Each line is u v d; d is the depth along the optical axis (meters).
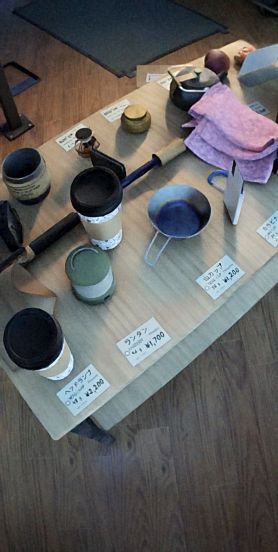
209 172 0.855
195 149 0.868
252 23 2.366
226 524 1.136
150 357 0.685
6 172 0.798
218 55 0.952
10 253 0.788
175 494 1.194
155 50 2.209
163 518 1.158
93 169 0.671
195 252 0.771
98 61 2.180
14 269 0.738
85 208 0.645
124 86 2.060
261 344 1.411
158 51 2.202
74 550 1.112
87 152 0.856
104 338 0.704
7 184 0.773
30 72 2.165
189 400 1.337
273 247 0.768
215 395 1.340
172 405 1.333
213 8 2.470
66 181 0.862
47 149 0.909
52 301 0.701
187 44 2.231
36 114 1.997
